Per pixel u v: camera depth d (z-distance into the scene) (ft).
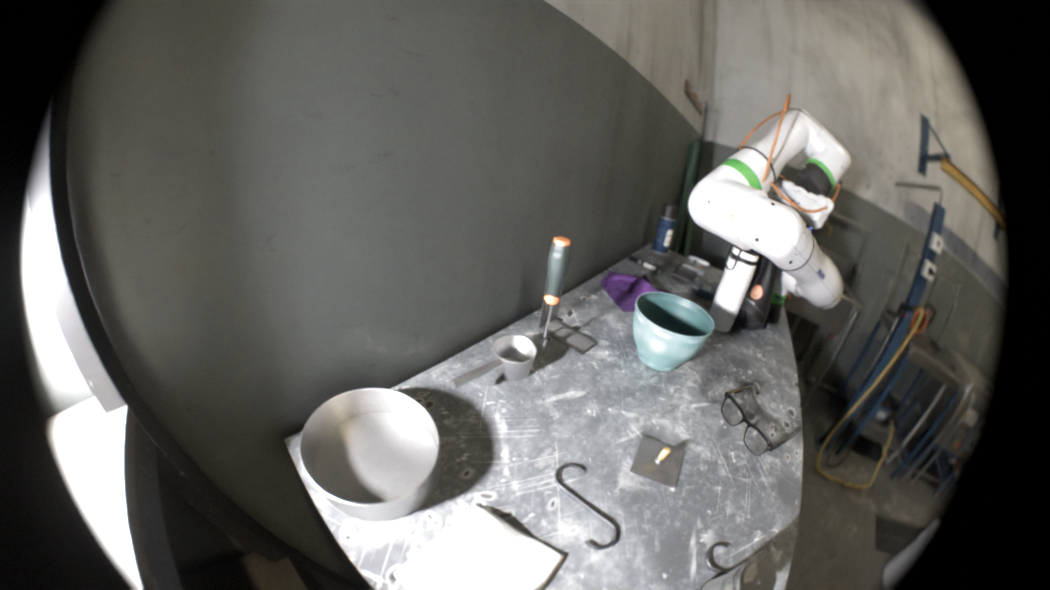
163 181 0.438
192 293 0.608
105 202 0.268
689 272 3.320
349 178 0.958
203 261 0.623
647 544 0.762
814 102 3.781
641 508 0.915
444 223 1.378
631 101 2.388
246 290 0.774
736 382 1.607
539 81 1.473
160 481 0.440
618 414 1.402
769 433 1.183
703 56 4.266
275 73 0.601
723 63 4.985
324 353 1.098
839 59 2.803
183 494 0.454
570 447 1.213
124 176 0.311
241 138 0.608
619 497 0.973
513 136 1.497
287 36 0.565
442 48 0.997
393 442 1.121
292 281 0.911
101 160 0.215
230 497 0.762
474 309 1.764
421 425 1.224
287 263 0.877
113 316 0.344
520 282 2.029
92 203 0.221
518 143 1.544
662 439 1.244
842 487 2.334
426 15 0.872
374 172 1.025
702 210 1.800
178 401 0.580
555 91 1.599
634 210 3.315
